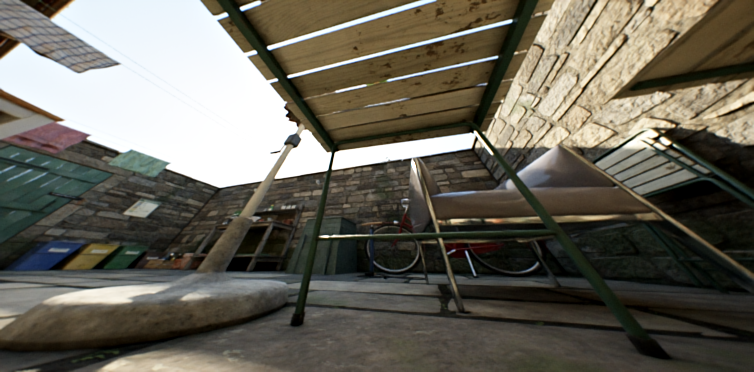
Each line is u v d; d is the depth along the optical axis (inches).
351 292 25.40
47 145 68.60
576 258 11.08
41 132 67.13
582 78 42.29
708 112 26.37
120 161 83.84
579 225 24.76
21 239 89.15
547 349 8.73
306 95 19.68
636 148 33.41
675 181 28.91
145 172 91.80
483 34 14.37
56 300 10.72
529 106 61.02
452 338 9.96
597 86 39.34
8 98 26.30
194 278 15.88
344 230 82.00
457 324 12.25
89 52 44.49
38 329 8.93
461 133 25.34
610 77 36.64
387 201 109.11
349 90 19.13
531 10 12.40
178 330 10.17
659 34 28.96
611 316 14.29
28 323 9.30
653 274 37.57
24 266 81.74
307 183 147.05
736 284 27.46
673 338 10.13
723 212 27.19
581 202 20.60
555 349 8.74
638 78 9.88
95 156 116.24
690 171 26.96
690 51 8.55
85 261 96.21
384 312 15.25
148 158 93.63
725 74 9.33
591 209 19.93
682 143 29.54
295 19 13.53
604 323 12.64
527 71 57.58
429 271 75.27
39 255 85.30
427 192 25.27
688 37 8.05
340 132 25.24
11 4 36.24
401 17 13.40
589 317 14.01
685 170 27.65
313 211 121.47
